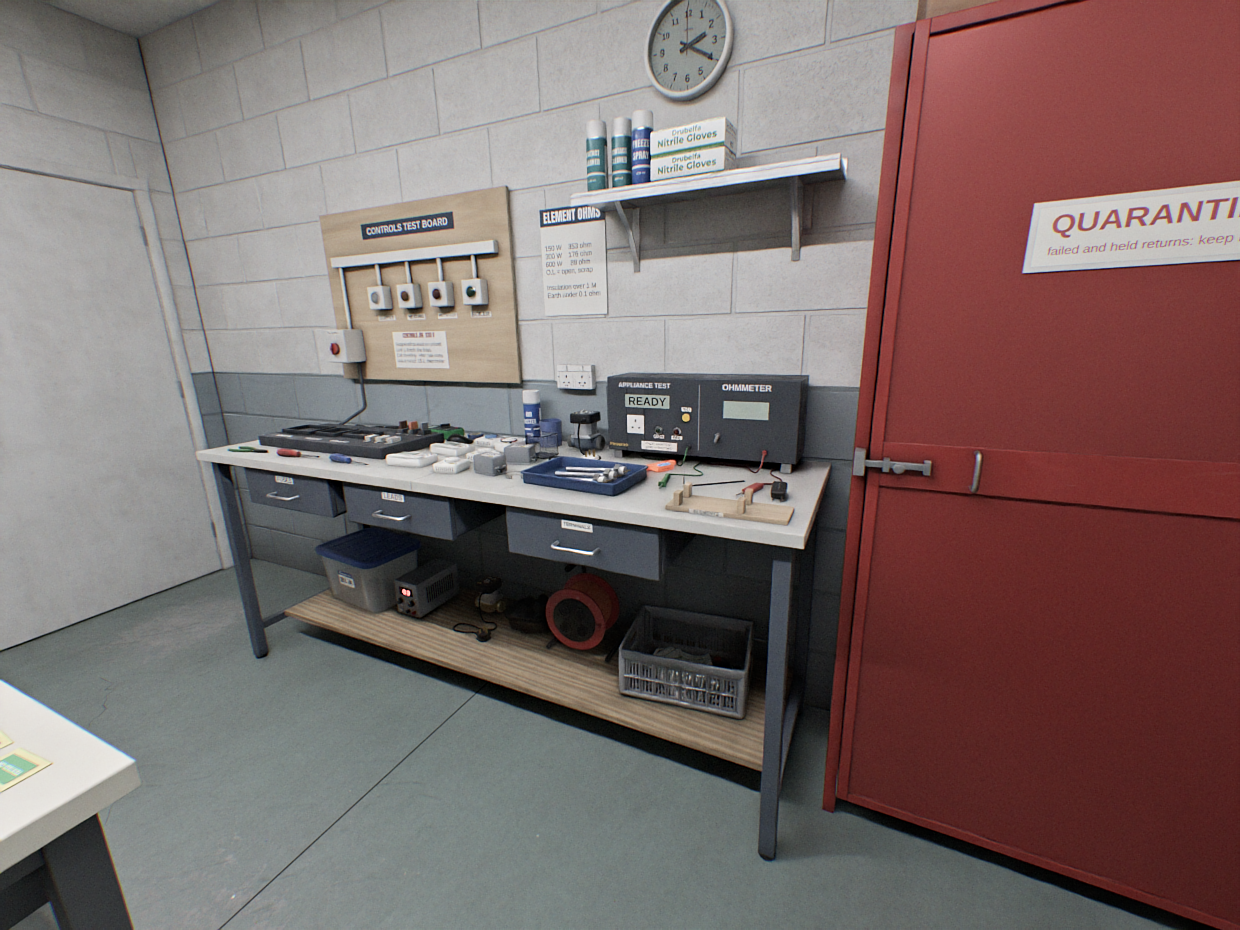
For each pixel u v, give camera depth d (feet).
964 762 4.197
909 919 4.011
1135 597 3.478
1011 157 3.229
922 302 3.592
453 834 4.749
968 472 3.689
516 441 6.259
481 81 6.139
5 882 1.642
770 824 4.352
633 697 5.646
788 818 4.824
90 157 8.126
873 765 4.531
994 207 3.317
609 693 5.716
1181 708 3.517
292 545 10.046
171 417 9.307
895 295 3.627
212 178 8.544
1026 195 3.240
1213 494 3.180
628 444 5.684
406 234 7.007
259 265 8.561
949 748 4.221
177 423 9.393
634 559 4.262
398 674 6.973
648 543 4.169
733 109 5.080
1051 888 4.217
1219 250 2.946
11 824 1.595
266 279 8.569
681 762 5.458
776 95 4.902
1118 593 3.511
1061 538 3.572
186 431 9.524
